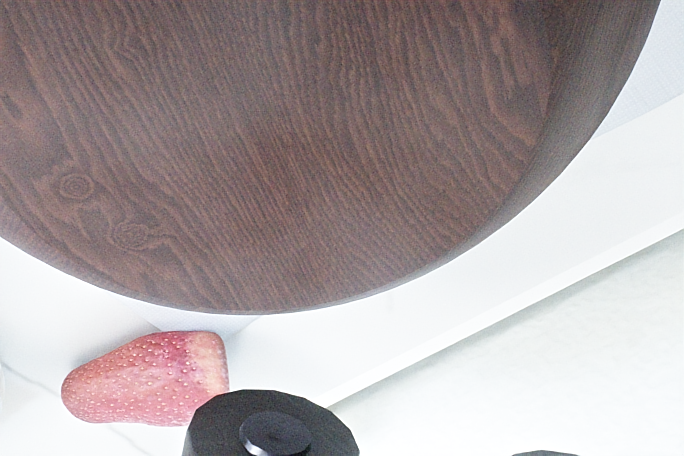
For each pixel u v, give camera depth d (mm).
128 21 162
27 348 290
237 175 186
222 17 163
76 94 170
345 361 308
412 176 190
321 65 171
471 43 171
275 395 74
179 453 332
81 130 176
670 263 301
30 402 307
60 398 307
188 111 175
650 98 248
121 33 163
